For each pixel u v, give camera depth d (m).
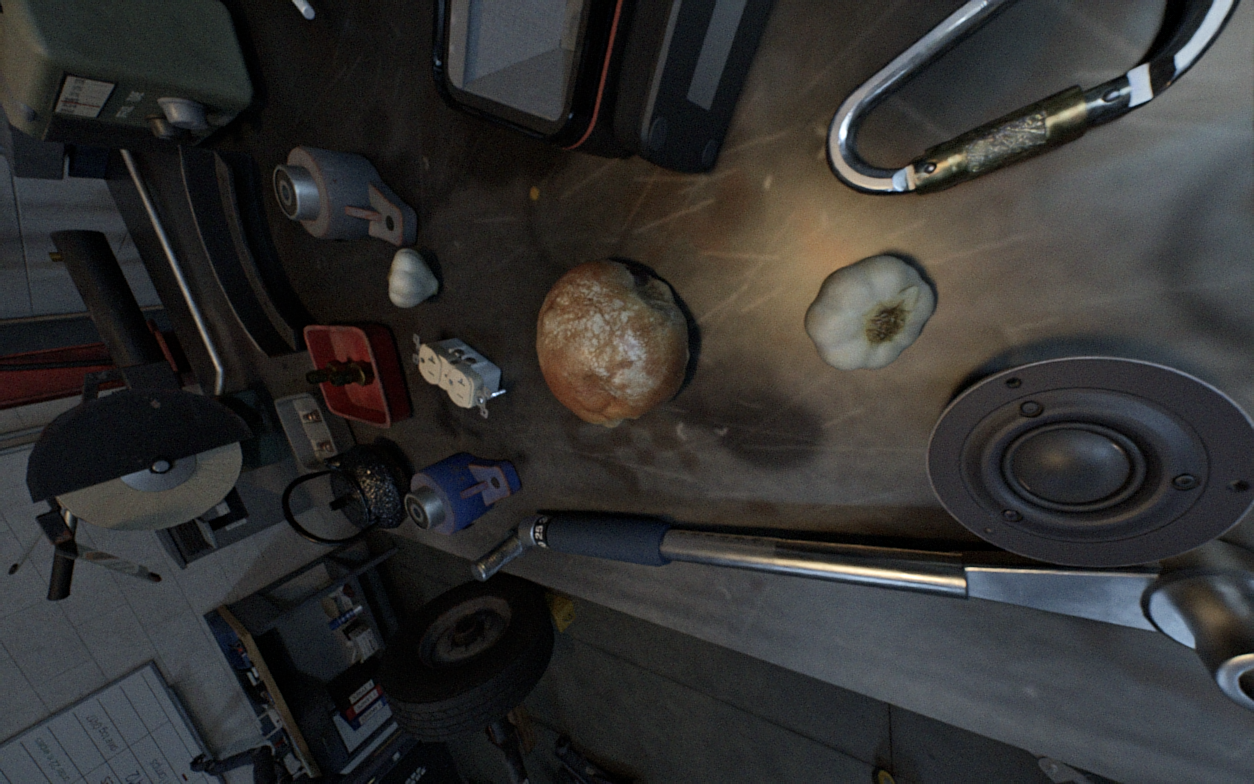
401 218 0.351
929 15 0.157
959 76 0.158
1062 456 0.145
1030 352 0.171
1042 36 0.144
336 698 2.961
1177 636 0.157
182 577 2.588
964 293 0.177
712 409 0.261
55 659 2.207
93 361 1.023
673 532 0.290
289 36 0.382
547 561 0.419
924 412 0.198
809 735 1.456
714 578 0.304
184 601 2.594
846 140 0.174
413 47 0.304
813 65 0.181
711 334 0.246
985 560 0.189
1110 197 0.147
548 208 0.282
